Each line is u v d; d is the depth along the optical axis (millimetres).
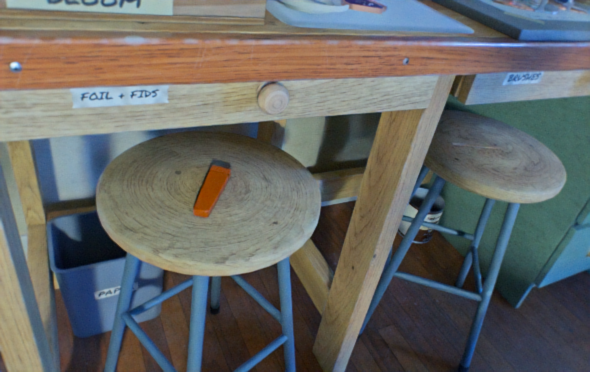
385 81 551
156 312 1089
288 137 1348
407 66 450
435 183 924
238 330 1114
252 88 472
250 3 378
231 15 376
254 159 749
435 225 1210
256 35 369
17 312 528
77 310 961
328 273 1022
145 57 329
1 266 484
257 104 487
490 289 998
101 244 1081
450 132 967
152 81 341
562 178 881
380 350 1136
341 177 1360
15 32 292
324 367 1051
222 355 1051
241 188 678
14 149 880
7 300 512
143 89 420
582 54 573
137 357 1012
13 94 373
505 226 931
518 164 898
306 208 665
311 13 442
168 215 602
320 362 1067
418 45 440
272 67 381
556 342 1256
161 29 343
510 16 556
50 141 1035
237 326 1123
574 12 664
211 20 371
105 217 582
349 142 1477
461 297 1337
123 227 569
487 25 543
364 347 1136
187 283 947
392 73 446
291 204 667
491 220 1369
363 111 564
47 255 930
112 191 622
